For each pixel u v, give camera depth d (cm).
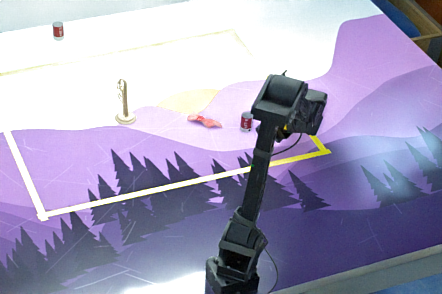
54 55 278.6
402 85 277.4
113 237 222.6
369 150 253.3
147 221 227.4
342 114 264.9
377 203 237.3
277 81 189.8
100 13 295.9
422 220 233.5
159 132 253.8
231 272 205.0
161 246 221.3
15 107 258.4
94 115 257.8
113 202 231.8
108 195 233.6
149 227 225.9
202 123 257.9
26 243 219.5
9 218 225.4
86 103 261.7
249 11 304.1
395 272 299.1
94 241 221.3
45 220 225.6
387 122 263.3
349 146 254.1
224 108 263.7
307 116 220.6
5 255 216.2
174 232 225.1
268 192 238.0
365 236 228.0
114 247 220.2
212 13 301.8
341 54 288.1
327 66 282.7
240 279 205.4
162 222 227.5
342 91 273.3
